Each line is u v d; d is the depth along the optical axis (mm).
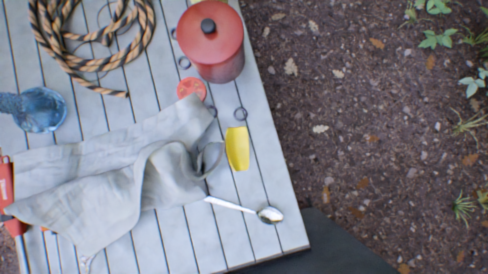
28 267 411
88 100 458
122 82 462
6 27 475
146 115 455
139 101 458
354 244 656
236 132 439
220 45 357
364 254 589
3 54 468
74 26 475
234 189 439
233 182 441
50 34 454
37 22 472
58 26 453
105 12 478
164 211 434
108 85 461
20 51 469
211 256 426
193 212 434
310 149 1244
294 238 430
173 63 466
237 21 362
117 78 463
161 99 458
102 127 452
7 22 479
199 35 359
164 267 423
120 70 465
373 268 521
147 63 466
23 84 461
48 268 424
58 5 470
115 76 463
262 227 432
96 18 477
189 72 465
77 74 454
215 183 440
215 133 451
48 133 450
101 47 470
